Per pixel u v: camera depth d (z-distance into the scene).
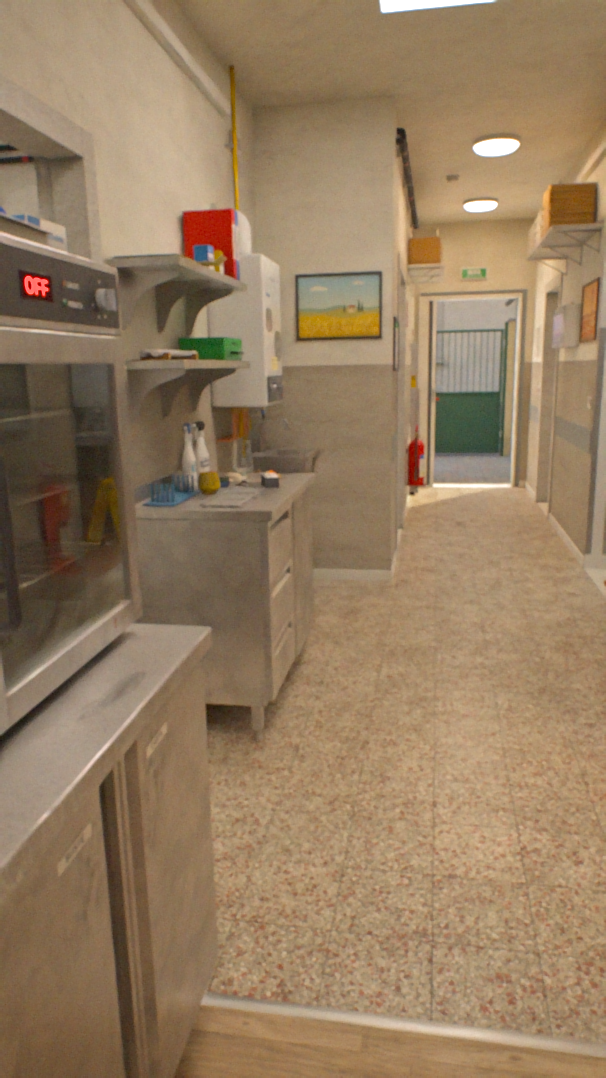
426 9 3.276
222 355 3.158
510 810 2.383
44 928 0.876
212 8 3.227
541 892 2.011
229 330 3.666
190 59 3.244
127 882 1.124
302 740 2.860
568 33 3.544
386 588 4.797
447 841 2.234
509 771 2.612
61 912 0.916
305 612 3.463
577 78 4.107
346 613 4.326
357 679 3.407
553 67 3.947
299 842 2.245
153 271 2.642
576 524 5.483
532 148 5.425
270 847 2.224
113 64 2.582
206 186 3.631
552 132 5.059
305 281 4.626
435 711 3.077
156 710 1.165
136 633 1.418
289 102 4.386
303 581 3.393
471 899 1.990
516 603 4.443
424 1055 1.542
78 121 2.342
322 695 3.249
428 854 2.177
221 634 2.772
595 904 1.962
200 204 3.546
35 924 0.856
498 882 2.053
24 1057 0.838
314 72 3.948
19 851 0.784
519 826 2.299
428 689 3.286
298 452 4.808
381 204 4.458
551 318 7.246
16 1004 0.820
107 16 2.529
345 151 4.428
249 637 2.755
